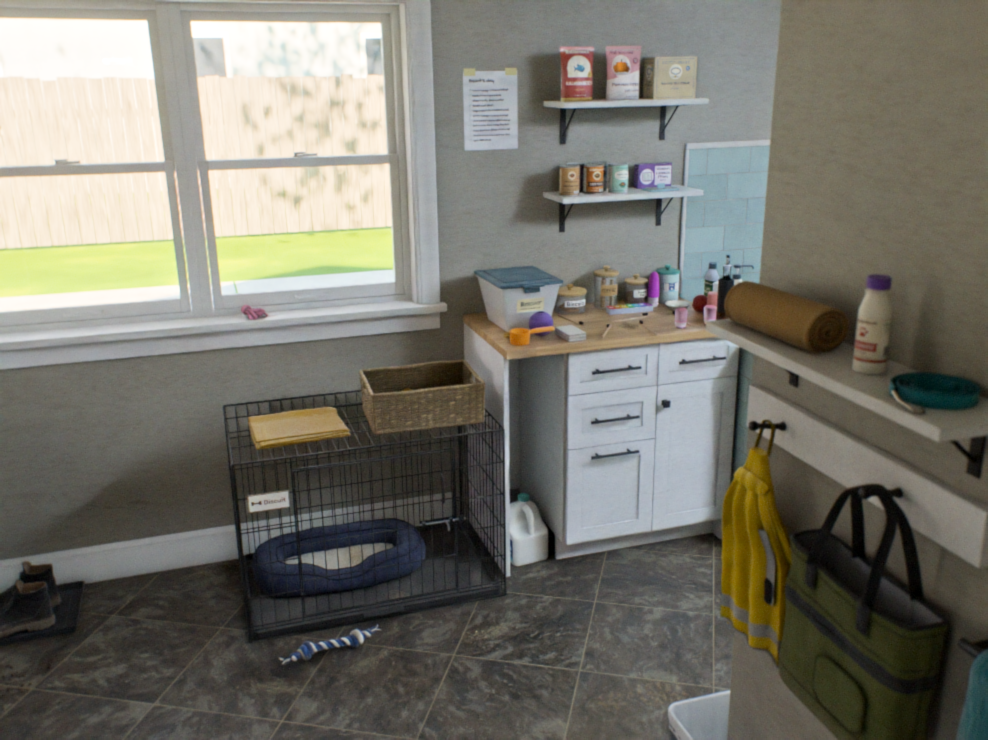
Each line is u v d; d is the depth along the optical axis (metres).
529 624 3.252
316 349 3.592
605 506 3.590
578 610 3.332
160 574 3.613
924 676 1.447
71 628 3.239
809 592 1.635
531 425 3.792
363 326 3.609
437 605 3.350
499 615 3.308
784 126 1.750
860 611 1.493
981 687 1.325
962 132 1.360
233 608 3.377
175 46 3.229
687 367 3.526
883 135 1.510
